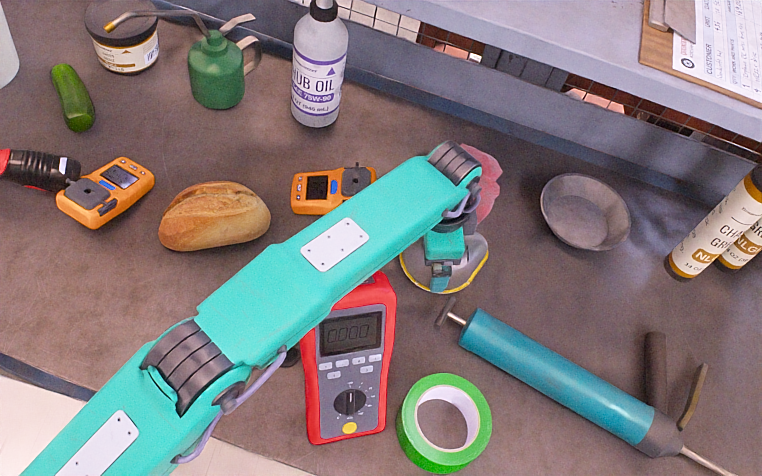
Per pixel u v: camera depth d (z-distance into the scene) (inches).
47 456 20.29
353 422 29.10
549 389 32.15
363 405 28.58
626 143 42.99
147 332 31.78
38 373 55.43
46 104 38.43
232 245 35.28
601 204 40.46
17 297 31.54
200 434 21.09
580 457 32.00
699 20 28.31
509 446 31.71
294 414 30.79
